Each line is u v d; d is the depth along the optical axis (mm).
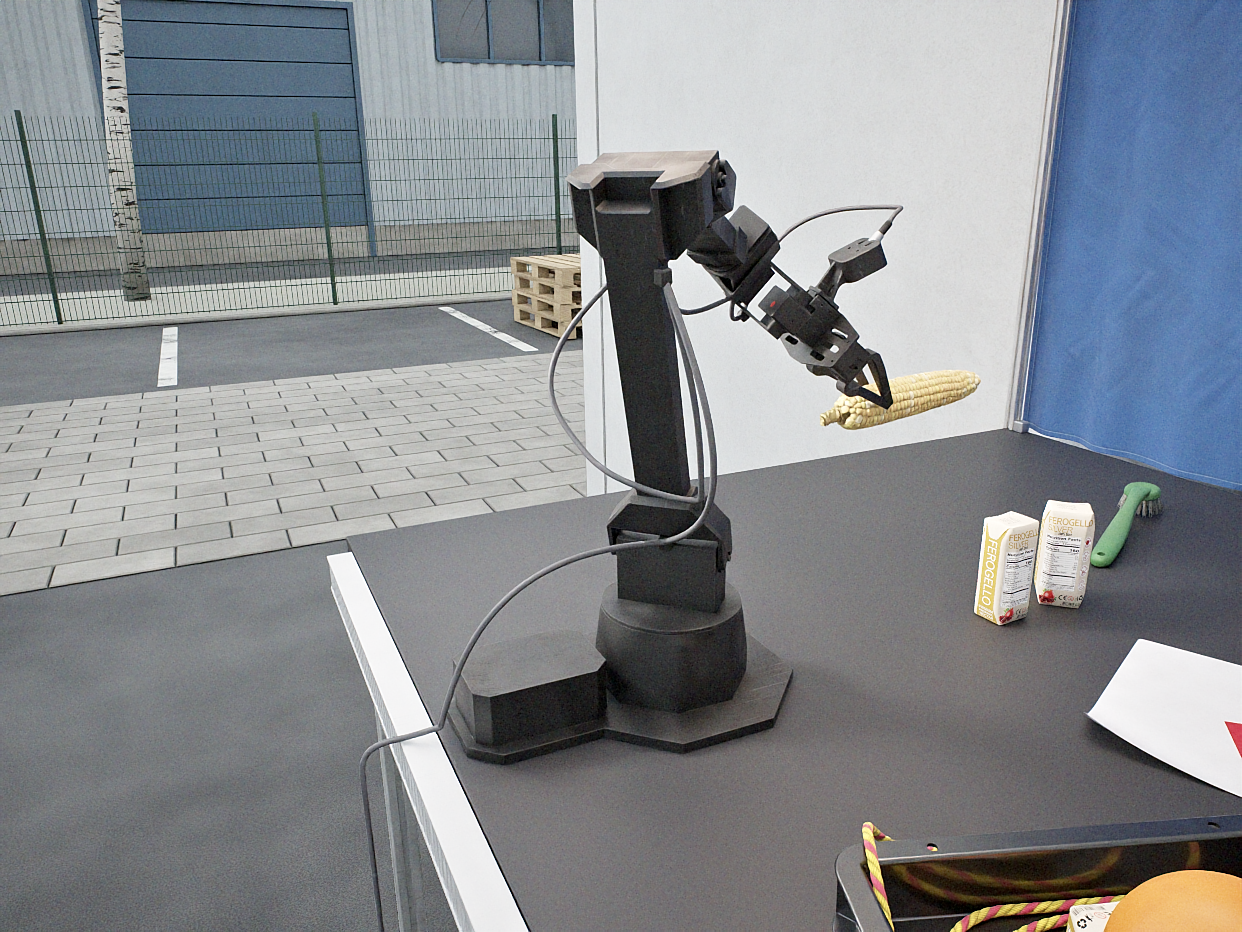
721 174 652
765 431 2604
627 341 677
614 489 3680
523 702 730
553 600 999
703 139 2683
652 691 772
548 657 772
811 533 1169
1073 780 693
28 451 4774
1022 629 919
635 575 799
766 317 963
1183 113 1284
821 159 2206
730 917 572
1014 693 808
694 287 2856
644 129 3009
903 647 889
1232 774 696
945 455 1473
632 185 630
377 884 795
